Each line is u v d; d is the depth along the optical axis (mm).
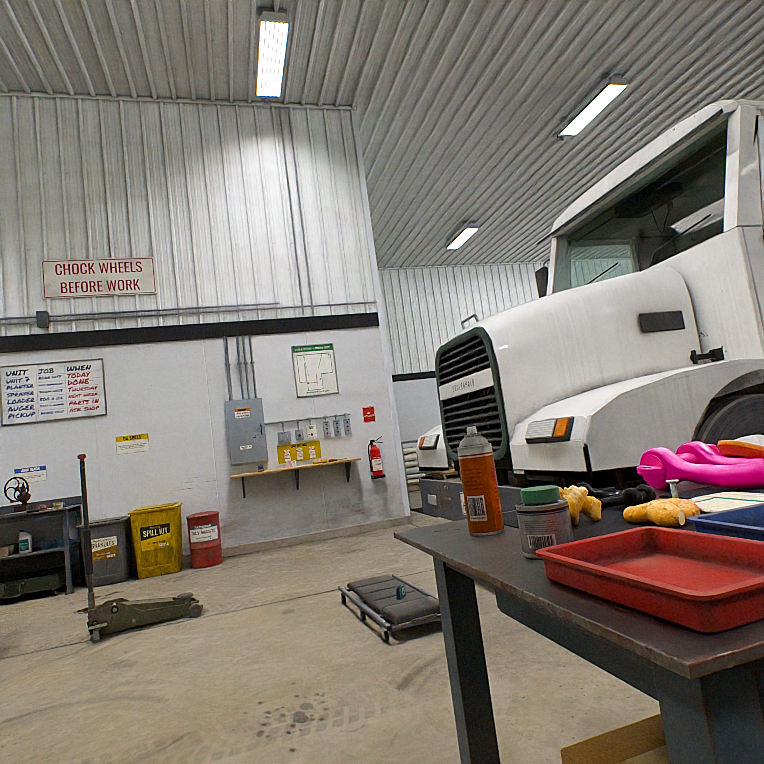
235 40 6020
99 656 3305
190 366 6444
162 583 5209
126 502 6059
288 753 1955
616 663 786
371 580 3773
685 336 3401
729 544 611
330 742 1991
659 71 7541
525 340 3234
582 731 1850
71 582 5323
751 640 433
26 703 2729
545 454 2797
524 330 3252
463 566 810
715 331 3351
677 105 8524
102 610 3680
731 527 675
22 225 6173
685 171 3779
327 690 2424
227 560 5974
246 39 6026
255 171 6991
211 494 6302
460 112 7885
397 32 6176
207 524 5783
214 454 6374
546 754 1749
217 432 6417
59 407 6010
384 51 6494
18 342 5987
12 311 6035
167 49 5981
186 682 2726
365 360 7017
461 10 6020
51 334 6084
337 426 6741
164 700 2547
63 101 6497
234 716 2294
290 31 5995
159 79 6463
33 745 2274
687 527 841
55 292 6154
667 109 8565
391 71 6863
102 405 6125
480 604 3331
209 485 6310
